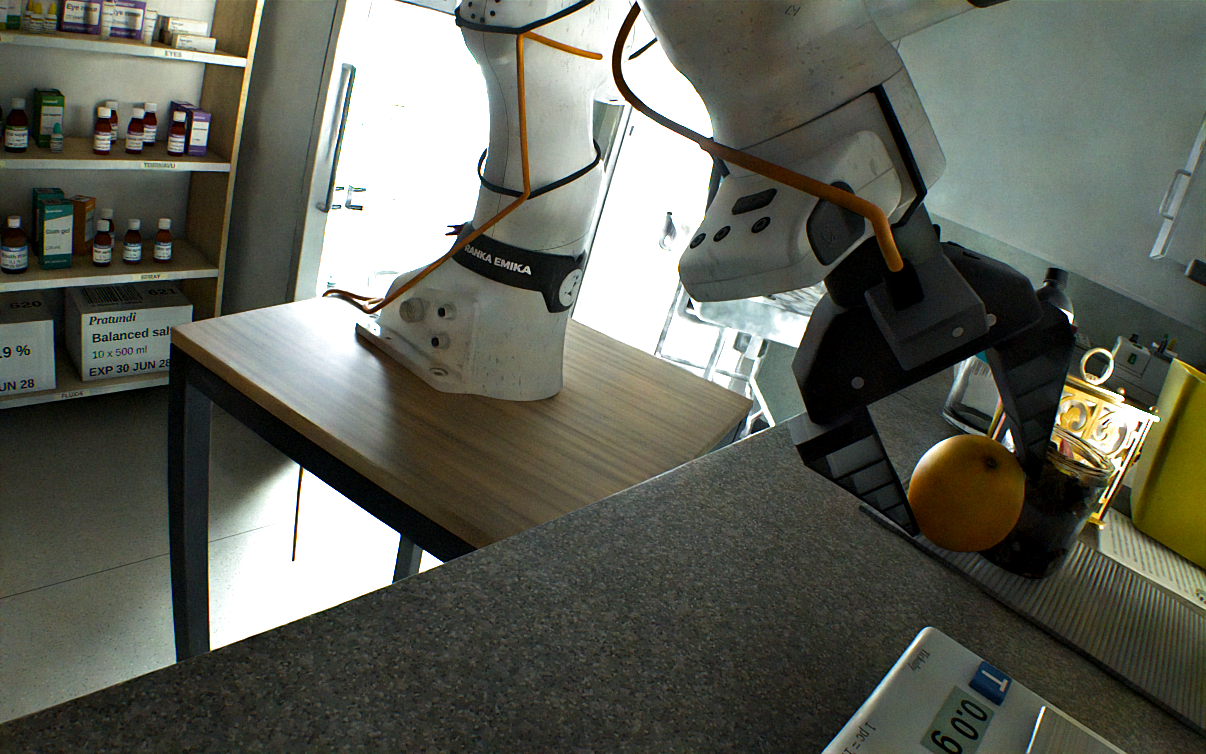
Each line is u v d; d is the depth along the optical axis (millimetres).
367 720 244
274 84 1687
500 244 630
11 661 1058
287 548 1602
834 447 338
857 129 252
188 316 1898
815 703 313
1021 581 462
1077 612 439
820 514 489
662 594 363
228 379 583
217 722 221
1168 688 373
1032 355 307
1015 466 342
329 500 1816
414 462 534
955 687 292
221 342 615
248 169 1820
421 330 692
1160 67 1787
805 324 1733
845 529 478
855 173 250
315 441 543
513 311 650
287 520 1692
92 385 1727
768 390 2859
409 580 321
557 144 589
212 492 1692
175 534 697
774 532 450
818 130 254
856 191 252
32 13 1334
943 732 263
